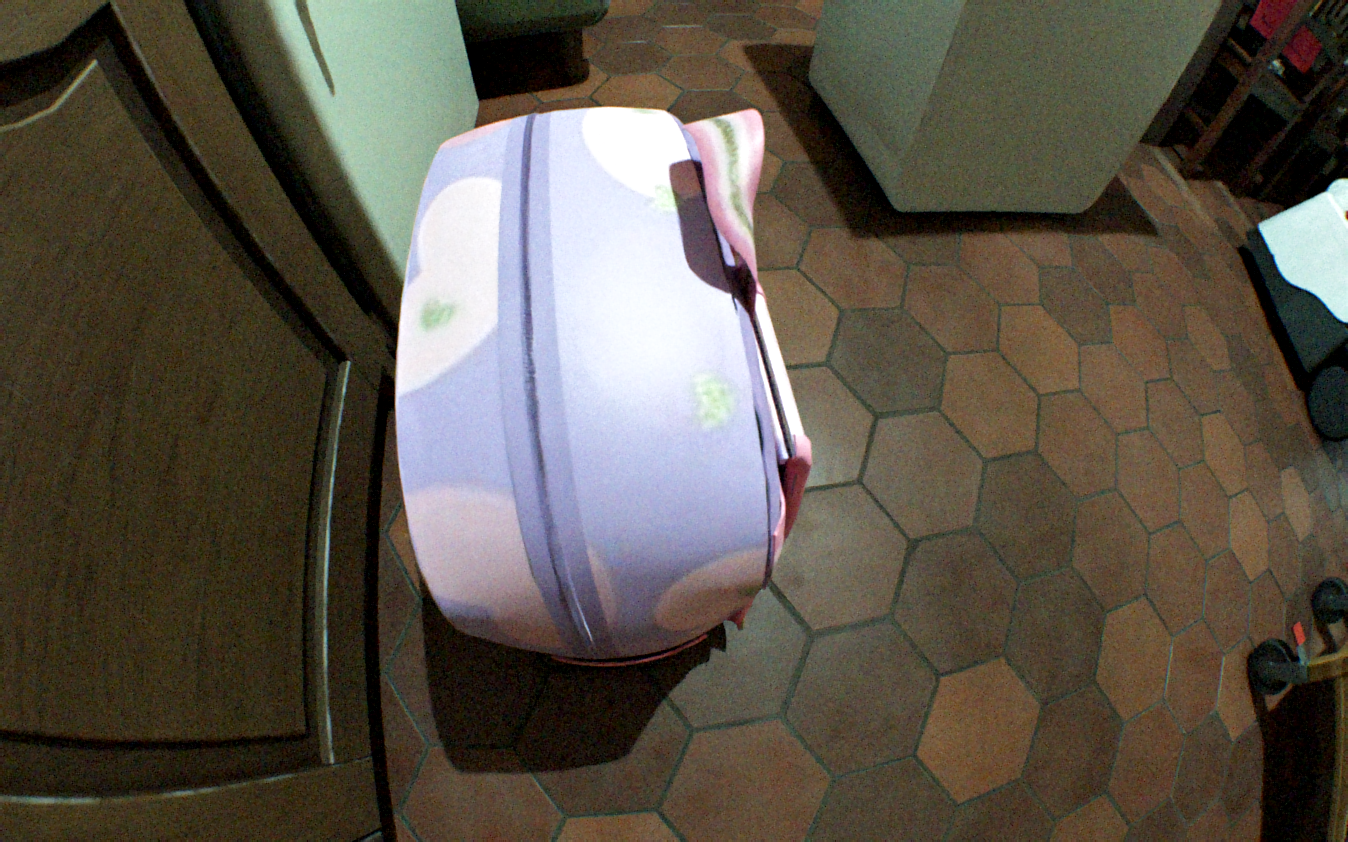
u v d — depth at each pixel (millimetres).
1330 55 414
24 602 97
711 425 195
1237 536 574
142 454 192
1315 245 606
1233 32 1146
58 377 134
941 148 679
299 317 379
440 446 187
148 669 164
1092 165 724
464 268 207
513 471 184
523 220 213
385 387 611
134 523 179
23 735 74
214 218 261
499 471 185
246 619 258
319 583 362
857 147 828
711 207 194
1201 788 400
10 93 74
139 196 182
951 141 667
